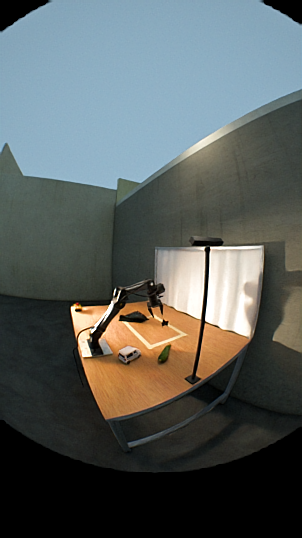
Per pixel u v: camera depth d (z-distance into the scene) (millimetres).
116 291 899
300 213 718
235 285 1019
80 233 3798
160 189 2323
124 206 3704
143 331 1033
